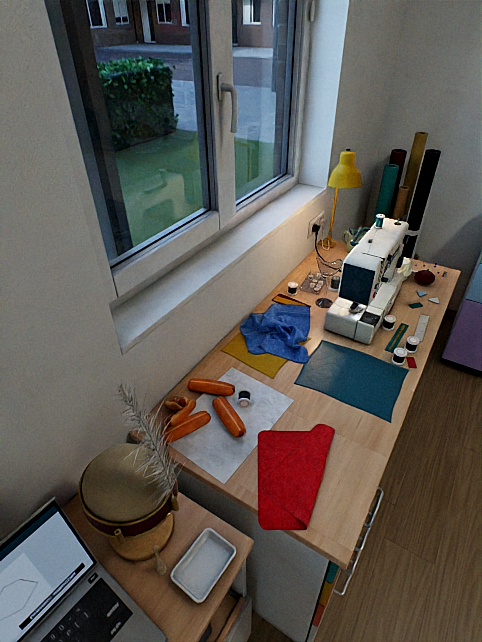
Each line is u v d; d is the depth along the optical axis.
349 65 1.628
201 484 1.069
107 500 0.754
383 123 2.304
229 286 1.368
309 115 1.724
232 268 1.345
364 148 2.152
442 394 2.194
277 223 1.558
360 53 1.685
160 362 1.162
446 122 2.144
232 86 1.154
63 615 0.801
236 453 1.068
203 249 1.400
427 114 2.171
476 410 2.105
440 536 1.611
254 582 1.254
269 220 1.581
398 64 2.122
